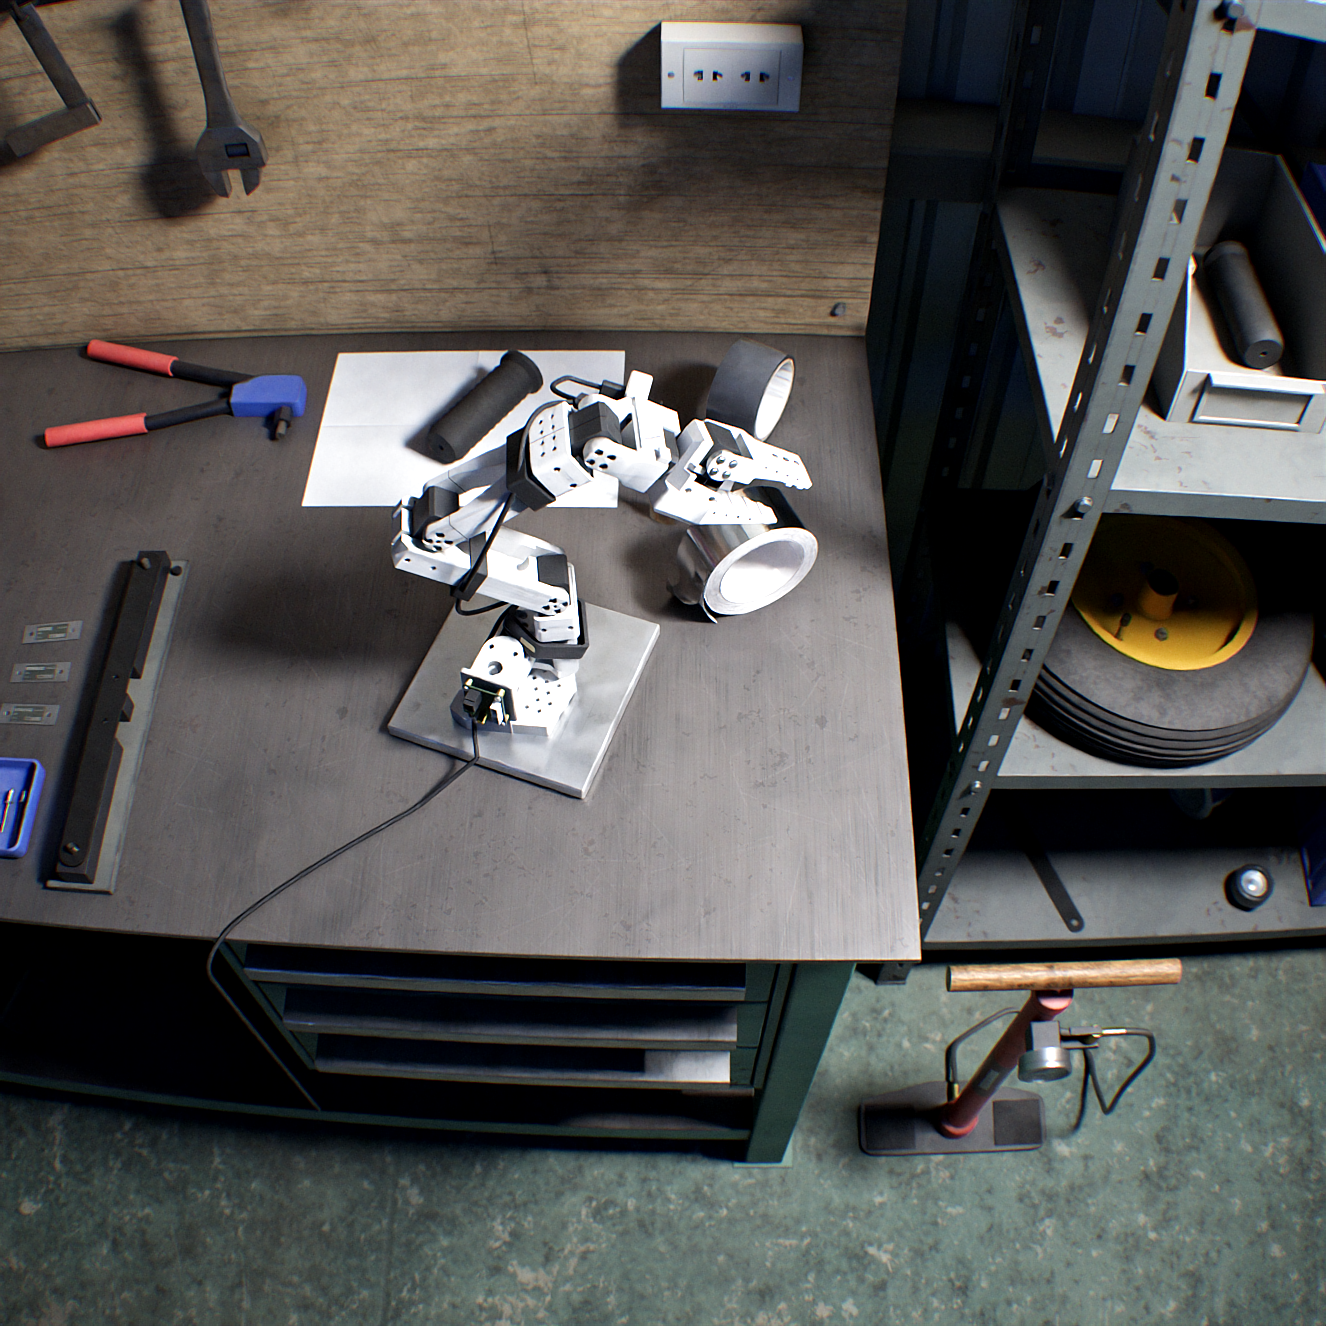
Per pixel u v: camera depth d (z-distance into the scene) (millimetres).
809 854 1071
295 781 1114
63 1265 1648
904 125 1238
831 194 1242
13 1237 1665
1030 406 1634
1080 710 1356
